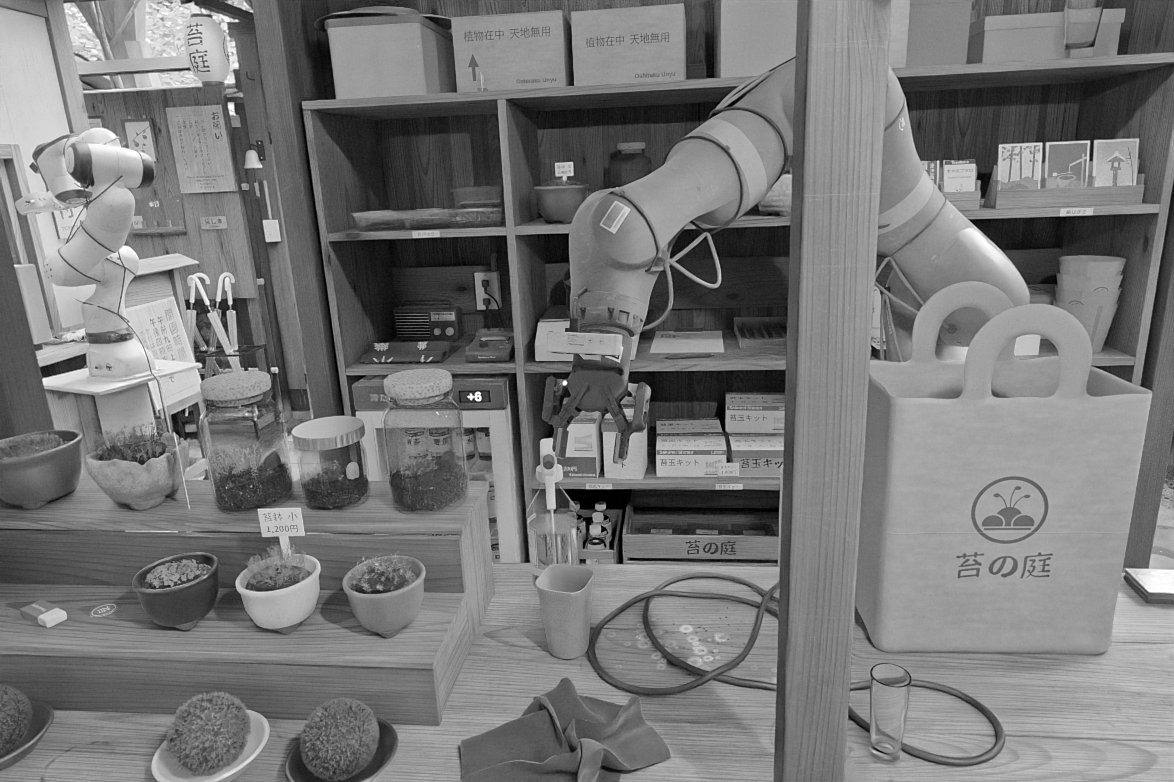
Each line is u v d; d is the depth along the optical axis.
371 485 1.046
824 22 0.466
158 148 4.302
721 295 2.454
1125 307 1.980
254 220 4.442
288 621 0.847
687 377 2.569
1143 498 2.020
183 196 4.364
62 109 2.924
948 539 0.870
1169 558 2.714
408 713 0.826
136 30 4.613
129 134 4.291
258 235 4.464
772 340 2.171
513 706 0.853
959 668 0.884
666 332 2.451
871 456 0.927
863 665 0.897
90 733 0.839
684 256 2.463
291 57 1.977
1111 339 2.045
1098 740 0.767
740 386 2.562
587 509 2.562
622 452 0.956
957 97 2.248
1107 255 2.060
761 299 2.444
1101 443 0.826
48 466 0.998
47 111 2.854
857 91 0.474
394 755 0.757
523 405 2.153
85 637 0.868
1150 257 1.873
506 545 2.244
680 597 1.056
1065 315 0.791
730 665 0.884
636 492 2.605
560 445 0.980
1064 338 0.798
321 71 2.255
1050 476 0.840
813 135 0.484
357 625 0.869
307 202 2.055
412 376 0.940
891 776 0.734
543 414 0.995
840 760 0.611
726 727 0.807
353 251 2.245
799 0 0.497
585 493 2.734
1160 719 0.792
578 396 0.980
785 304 2.440
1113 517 0.846
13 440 1.056
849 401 0.529
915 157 1.132
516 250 2.042
